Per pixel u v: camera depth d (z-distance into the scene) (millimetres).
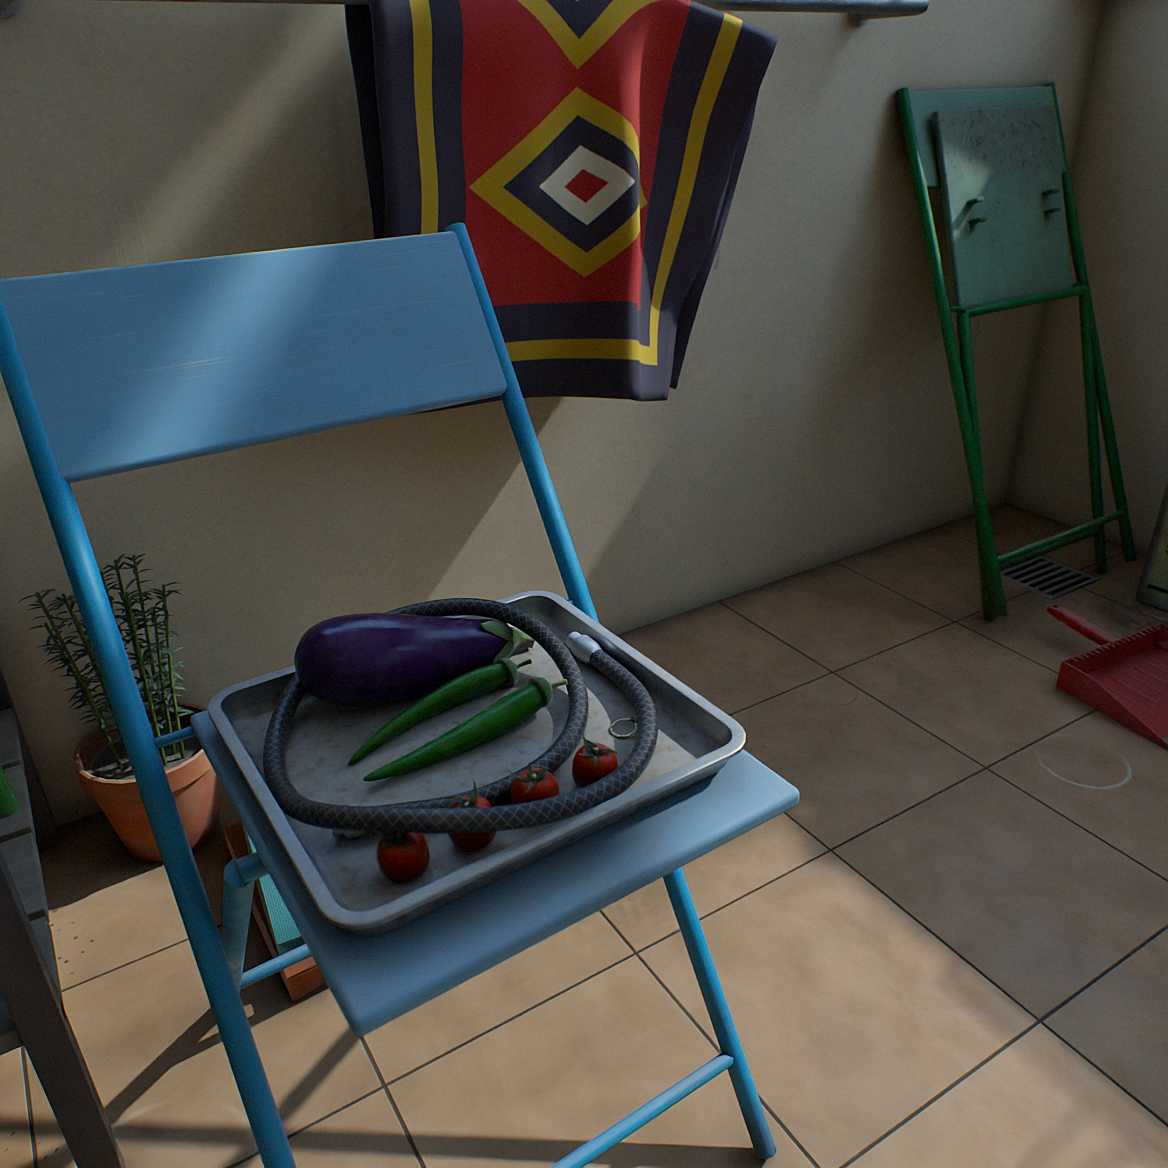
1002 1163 868
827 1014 1010
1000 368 2004
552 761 631
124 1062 978
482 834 566
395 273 841
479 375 862
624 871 564
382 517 1379
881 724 1459
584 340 1235
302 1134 907
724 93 1221
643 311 1306
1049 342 2013
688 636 1703
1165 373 1830
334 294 812
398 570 1426
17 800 785
